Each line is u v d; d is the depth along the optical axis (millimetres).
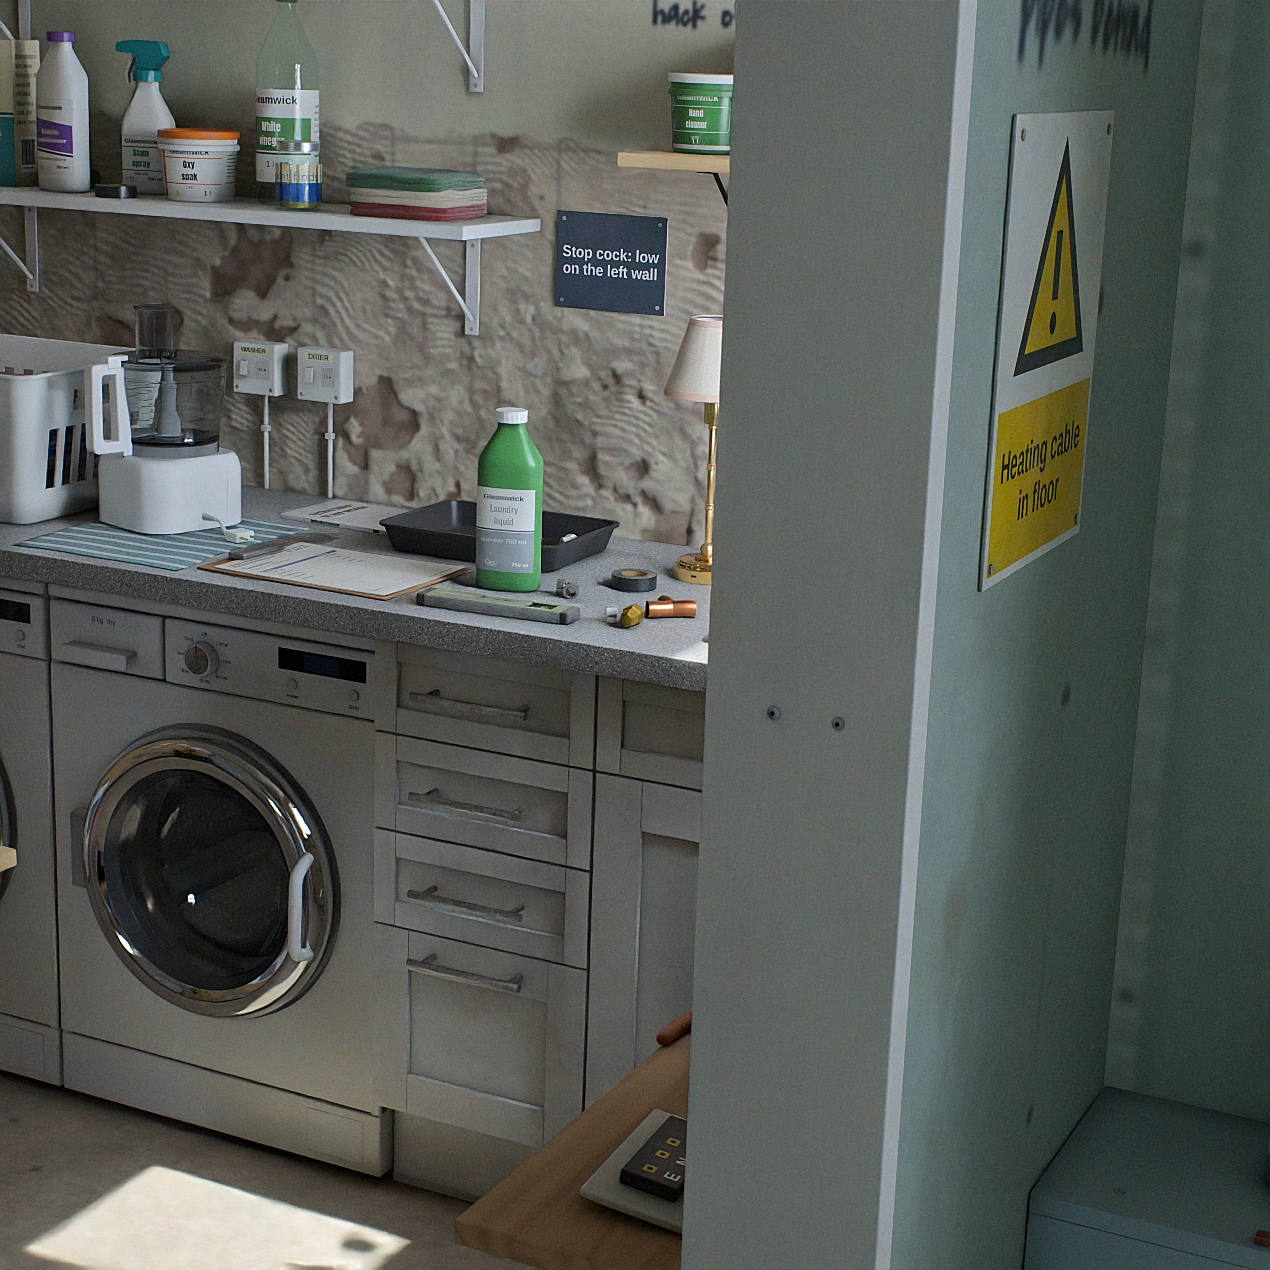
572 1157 1768
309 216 3504
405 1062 3327
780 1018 1368
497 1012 3245
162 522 3531
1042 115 1350
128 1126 3602
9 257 4093
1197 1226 1664
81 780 3534
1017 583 1454
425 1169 3434
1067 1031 1749
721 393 1300
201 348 3947
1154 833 1826
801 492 1291
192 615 3367
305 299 3828
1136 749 1819
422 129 3660
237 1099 3529
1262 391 1717
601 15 3480
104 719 3488
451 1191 3418
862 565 1284
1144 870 1837
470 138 3626
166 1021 3558
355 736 3283
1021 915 1579
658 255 3517
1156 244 1653
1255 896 1800
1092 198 1472
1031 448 1427
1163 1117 1834
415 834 3244
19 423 3515
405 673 3195
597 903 3122
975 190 1270
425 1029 3308
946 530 1309
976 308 1301
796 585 1304
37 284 4067
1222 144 1693
